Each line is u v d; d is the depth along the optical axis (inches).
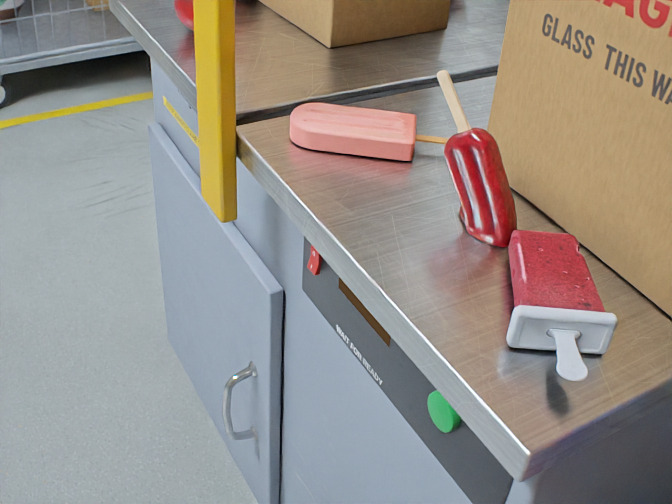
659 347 20.06
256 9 39.65
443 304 21.11
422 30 37.94
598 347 19.52
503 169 22.79
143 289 69.03
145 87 103.31
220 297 40.28
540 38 23.14
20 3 101.71
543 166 24.50
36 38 98.57
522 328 19.35
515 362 19.38
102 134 92.04
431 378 20.09
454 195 25.74
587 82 21.84
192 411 57.74
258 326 35.79
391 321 21.31
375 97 32.34
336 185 25.84
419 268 22.37
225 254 37.57
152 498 51.11
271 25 37.82
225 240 37.00
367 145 27.13
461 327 20.37
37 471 52.12
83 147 89.27
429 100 31.69
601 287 22.09
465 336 20.09
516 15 23.84
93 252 73.02
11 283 68.52
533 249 21.61
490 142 22.41
